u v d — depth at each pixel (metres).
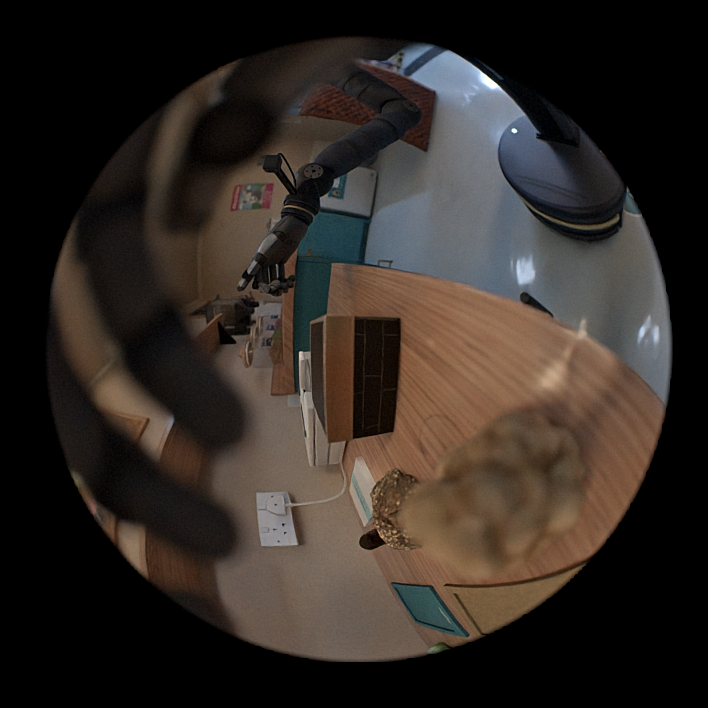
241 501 0.301
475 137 0.412
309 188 0.204
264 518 0.258
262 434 0.526
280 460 0.458
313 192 0.211
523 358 0.070
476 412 0.098
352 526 0.313
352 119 0.542
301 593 0.119
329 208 1.669
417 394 0.159
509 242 0.550
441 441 0.126
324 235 1.822
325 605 0.098
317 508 0.347
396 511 0.129
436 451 0.130
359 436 0.179
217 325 0.937
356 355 0.168
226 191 1.426
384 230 1.630
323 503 0.363
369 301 0.253
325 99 0.370
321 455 0.368
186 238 1.300
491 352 0.090
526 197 0.263
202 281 1.909
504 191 0.464
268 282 0.282
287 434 0.554
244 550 0.181
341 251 1.977
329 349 0.158
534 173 0.184
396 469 0.175
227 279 2.063
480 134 0.368
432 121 0.598
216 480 0.324
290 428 0.580
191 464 0.285
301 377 0.446
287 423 0.597
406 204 1.232
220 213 1.565
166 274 1.103
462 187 0.689
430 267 1.099
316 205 0.232
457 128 0.468
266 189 1.647
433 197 0.933
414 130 0.643
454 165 0.667
